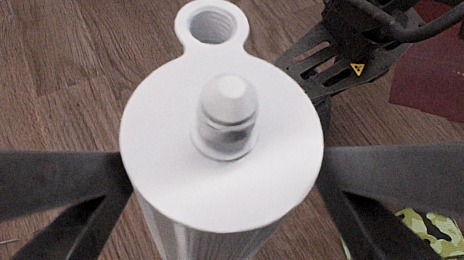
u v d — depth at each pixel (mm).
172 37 540
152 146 87
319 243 383
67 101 479
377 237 71
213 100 74
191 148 88
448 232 332
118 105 476
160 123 90
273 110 94
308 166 89
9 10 571
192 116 92
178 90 94
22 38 539
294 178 87
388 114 468
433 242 330
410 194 57
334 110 472
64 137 451
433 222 337
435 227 335
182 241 97
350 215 79
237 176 86
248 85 76
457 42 489
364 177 72
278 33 544
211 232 81
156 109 91
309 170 88
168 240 106
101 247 82
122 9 572
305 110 95
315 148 91
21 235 388
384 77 500
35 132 455
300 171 88
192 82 96
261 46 530
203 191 84
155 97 93
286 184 86
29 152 56
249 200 84
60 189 65
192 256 111
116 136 451
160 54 522
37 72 505
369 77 315
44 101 479
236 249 100
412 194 56
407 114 468
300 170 88
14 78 500
